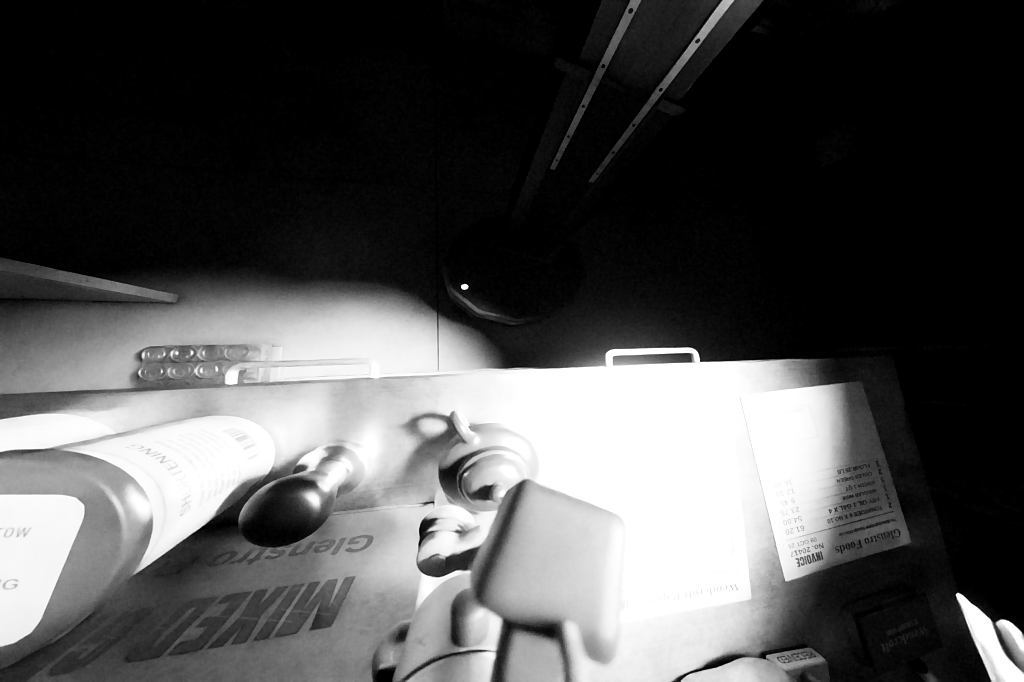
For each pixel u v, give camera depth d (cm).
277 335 105.0
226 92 117.1
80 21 110.9
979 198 137.6
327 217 116.2
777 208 168.5
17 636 11.5
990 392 138.2
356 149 123.8
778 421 35.3
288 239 111.7
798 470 34.6
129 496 13.4
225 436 20.7
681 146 162.1
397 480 26.1
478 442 23.7
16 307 91.8
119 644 13.4
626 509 29.6
